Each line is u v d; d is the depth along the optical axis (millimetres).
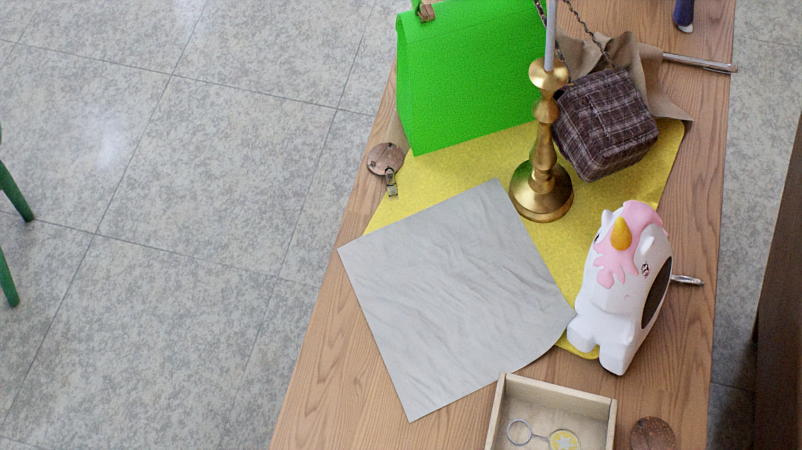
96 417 2301
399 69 1561
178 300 2471
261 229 2583
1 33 3013
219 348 2392
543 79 1401
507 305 1411
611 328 1335
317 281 2490
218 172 2692
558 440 1293
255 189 2656
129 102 2842
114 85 2881
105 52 2956
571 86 1461
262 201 2633
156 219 2610
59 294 2490
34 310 2466
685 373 1350
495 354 1373
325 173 2679
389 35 2962
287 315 2438
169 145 2749
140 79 2891
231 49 2948
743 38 2914
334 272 1456
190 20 3021
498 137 1585
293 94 2842
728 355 2343
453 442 1305
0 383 2357
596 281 1302
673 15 1715
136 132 2779
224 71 2899
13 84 2894
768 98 2782
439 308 1415
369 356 1378
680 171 1541
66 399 2329
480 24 1504
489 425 1280
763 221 2552
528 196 1498
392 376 1358
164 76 2895
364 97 2828
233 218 2605
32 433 2284
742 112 2757
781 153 2673
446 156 1566
